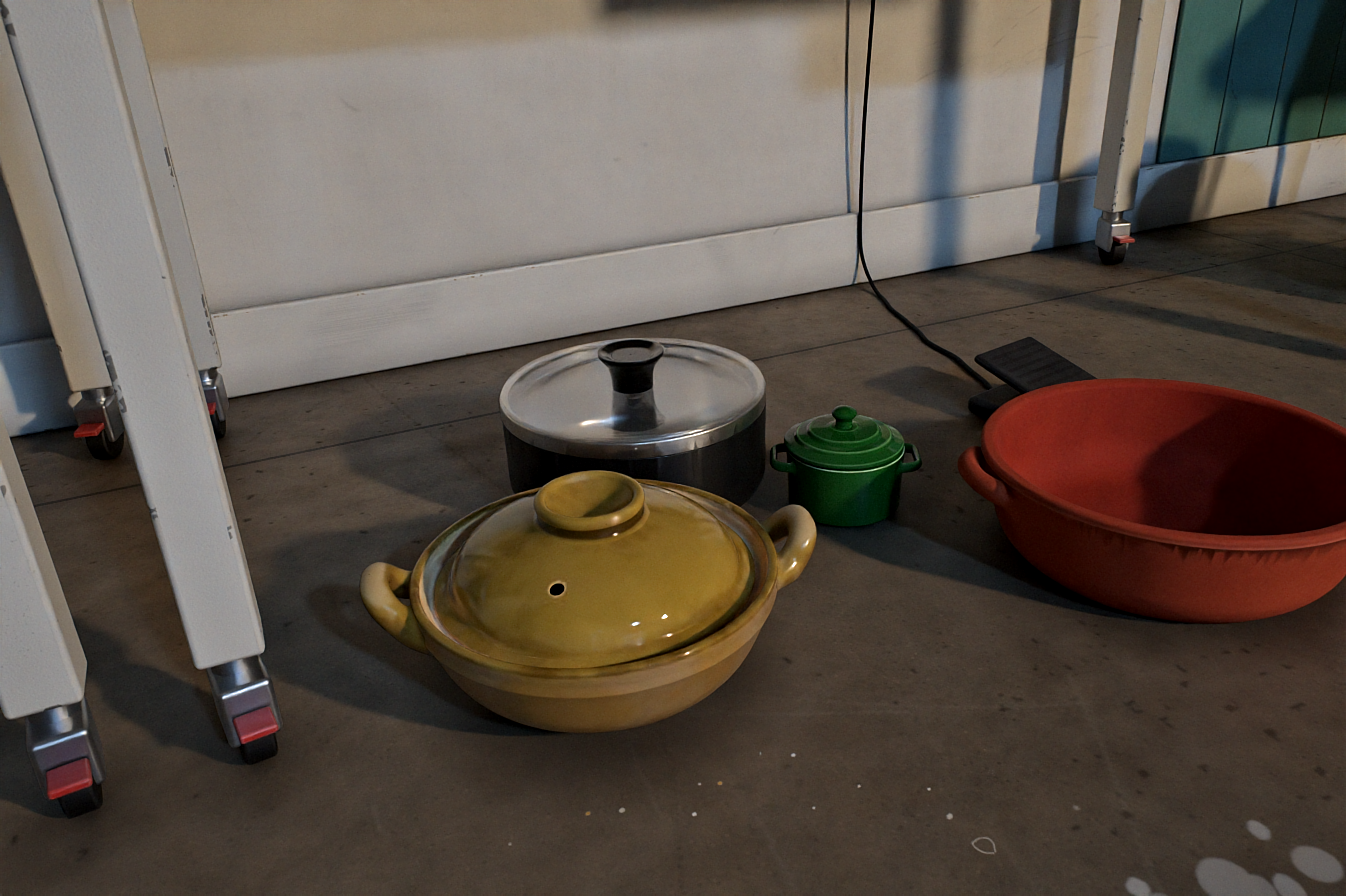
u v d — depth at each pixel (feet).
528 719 2.082
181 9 3.507
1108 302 4.544
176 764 2.218
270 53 3.655
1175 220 5.551
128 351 1.811
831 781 2.089
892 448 2.919
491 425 3.682
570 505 2.282
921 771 2.103
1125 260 5.069
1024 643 2.456
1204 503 2.926
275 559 2.940
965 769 2.103
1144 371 3.856
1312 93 5.608
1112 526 2.362
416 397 3.938
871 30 4.376
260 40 3.629
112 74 1.653
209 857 1.988
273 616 2.690
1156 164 5.388
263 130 3.737
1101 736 2.172
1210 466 3.021
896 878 1.873
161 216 3.343
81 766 2.004
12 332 3.674
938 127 4.821
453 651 2.045
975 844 1.934
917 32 4.596
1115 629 2.490
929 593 2.653
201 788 2.152
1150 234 5.446
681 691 2.060
